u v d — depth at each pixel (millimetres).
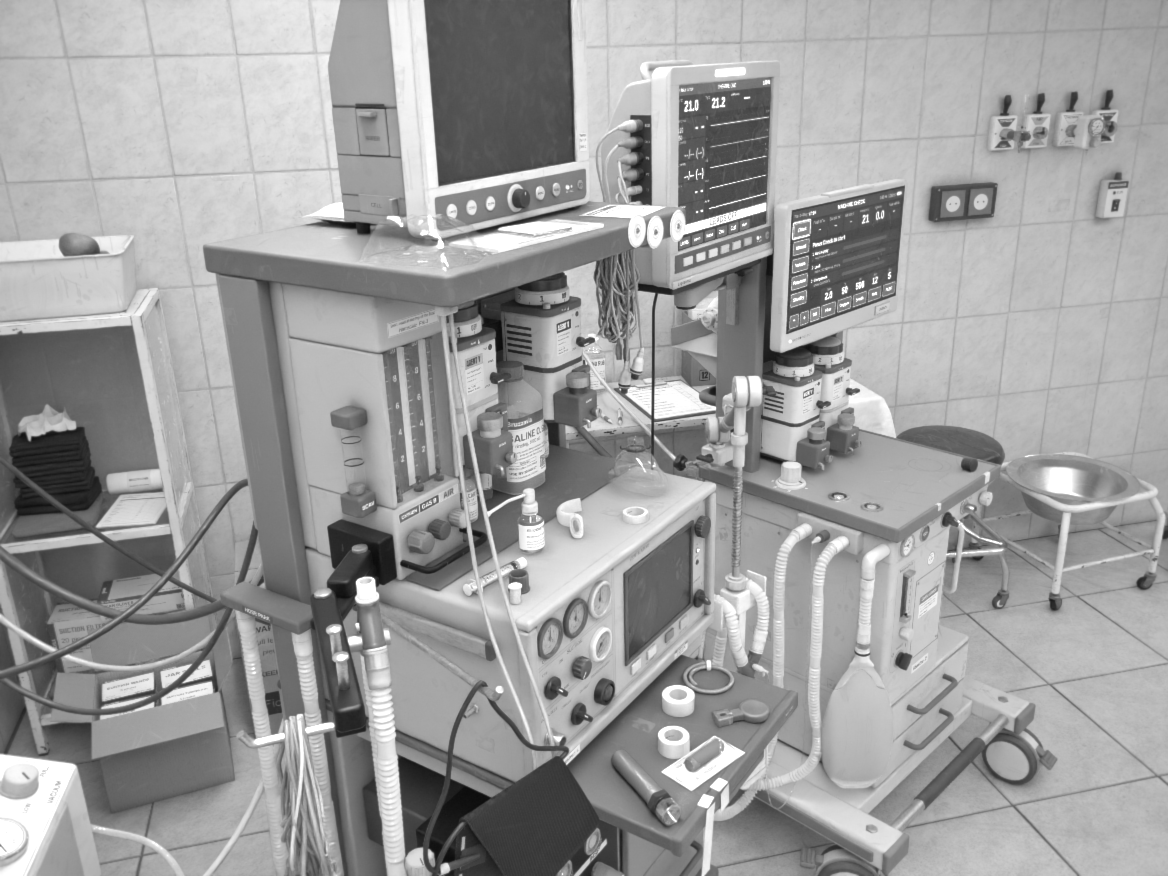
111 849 2541
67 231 2778
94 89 2682
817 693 2217
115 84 2690
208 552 3173
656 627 1705
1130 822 2543
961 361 3615
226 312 1473
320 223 1613
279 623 1552
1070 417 3813
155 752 2649
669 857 1913
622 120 1803
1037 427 3791
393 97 1388
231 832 2581
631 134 1799
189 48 2703
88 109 2694
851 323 2341
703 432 3458
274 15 2725
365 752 1752
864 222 2278
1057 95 3361
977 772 2720
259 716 1696
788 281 2121
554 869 1316
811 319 2214
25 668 1488
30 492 2778
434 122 1378
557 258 1396
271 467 1528
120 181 2768
